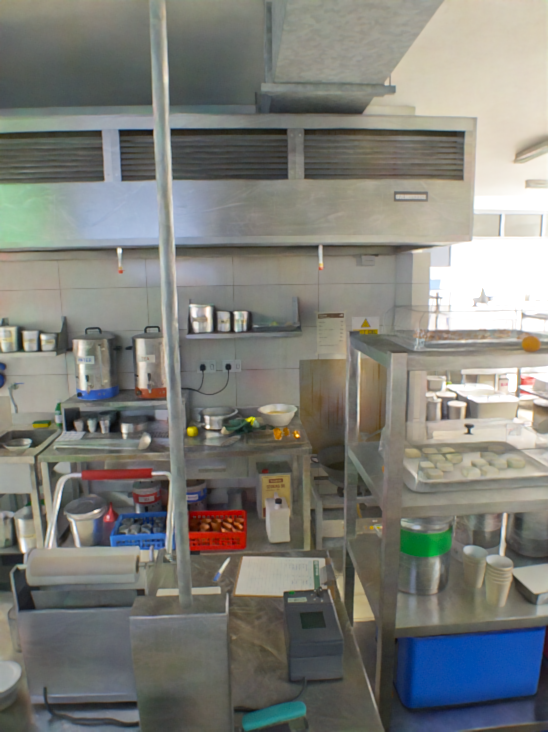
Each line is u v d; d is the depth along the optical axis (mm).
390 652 1259
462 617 1278
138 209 2075
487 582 1320
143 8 1971
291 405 3472
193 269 3301
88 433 3073
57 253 3005
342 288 3380
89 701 1078
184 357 3402
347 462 1650
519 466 1405
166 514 3185
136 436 3001
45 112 3073
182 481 855
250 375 3450
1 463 2736
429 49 2374
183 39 2249
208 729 927
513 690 1411
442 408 3432
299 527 3197
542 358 1144
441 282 6883
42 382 3377
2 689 1048
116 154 2030
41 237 2072
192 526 3088
